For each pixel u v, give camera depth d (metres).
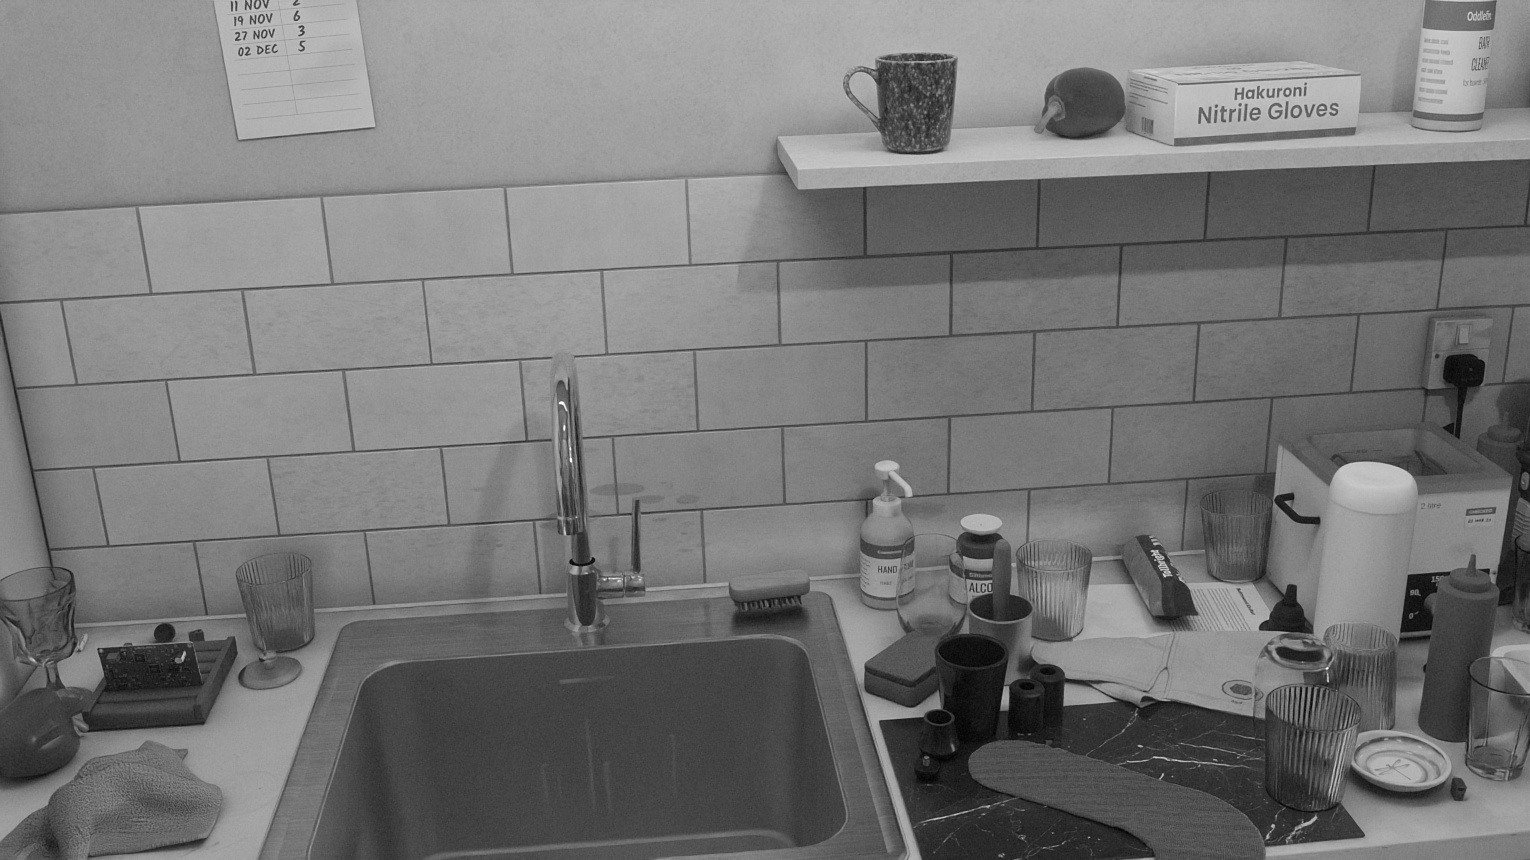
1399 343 1.821
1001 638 1.578
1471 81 1.569
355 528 1.780
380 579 1.805
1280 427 1.844
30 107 1.591
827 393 1.776
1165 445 1.838
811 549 1.843
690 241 1.699
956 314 1.757
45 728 1.463
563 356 1.537
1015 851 1.324
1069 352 1.786
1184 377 1.810
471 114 1.637
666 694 1.730
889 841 1.344
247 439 1.730
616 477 1.788
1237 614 1.733
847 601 1.798
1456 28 1.553
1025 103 1.687
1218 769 1.432
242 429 1.726
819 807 1.578
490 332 1.714
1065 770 1.434
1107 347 1.788
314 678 1.658
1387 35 1.697
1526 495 1.709
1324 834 1.330
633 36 1.624
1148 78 1.580
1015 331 1.772
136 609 1.790
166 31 1.578
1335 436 1.729
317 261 1.668
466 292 1.695
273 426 1.728
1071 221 1.731
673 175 1.680
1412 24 1.696
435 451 1.756
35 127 1.598
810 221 1.703
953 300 1.751
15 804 1.438
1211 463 1.852
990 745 1.480
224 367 1.699
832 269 1.725
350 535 1.782
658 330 1.731
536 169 1.663
